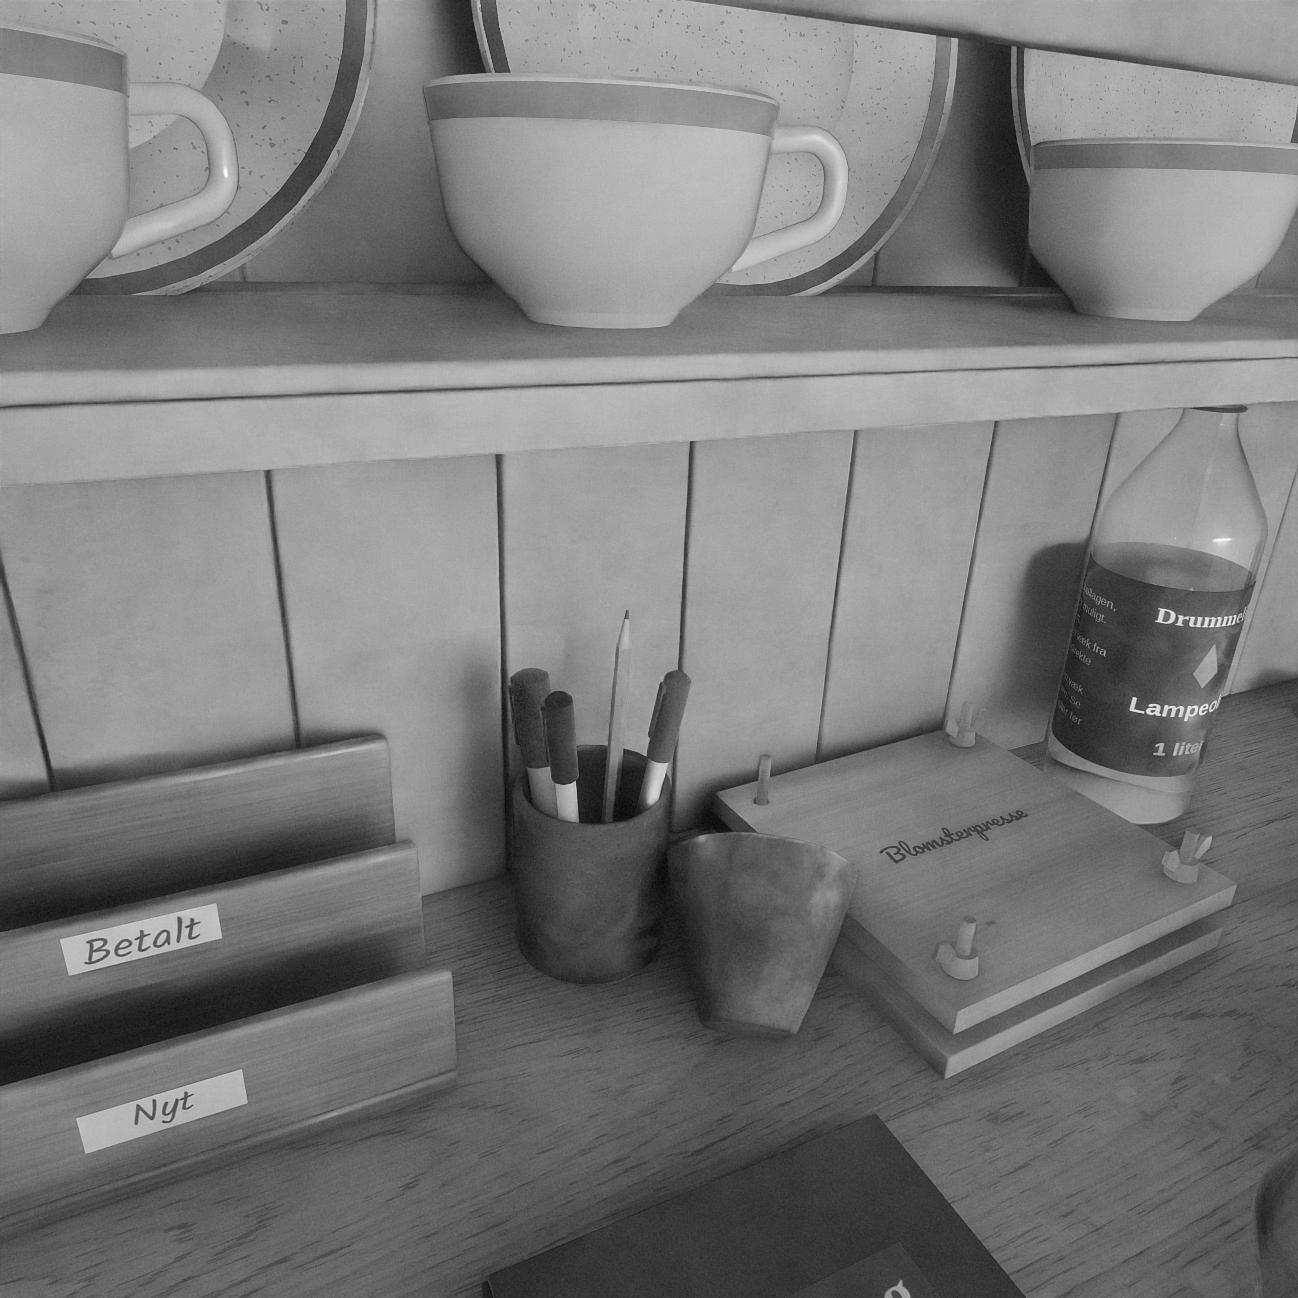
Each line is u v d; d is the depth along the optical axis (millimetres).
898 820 516
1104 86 473
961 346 263
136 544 380
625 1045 417
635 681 507
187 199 250
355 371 197
